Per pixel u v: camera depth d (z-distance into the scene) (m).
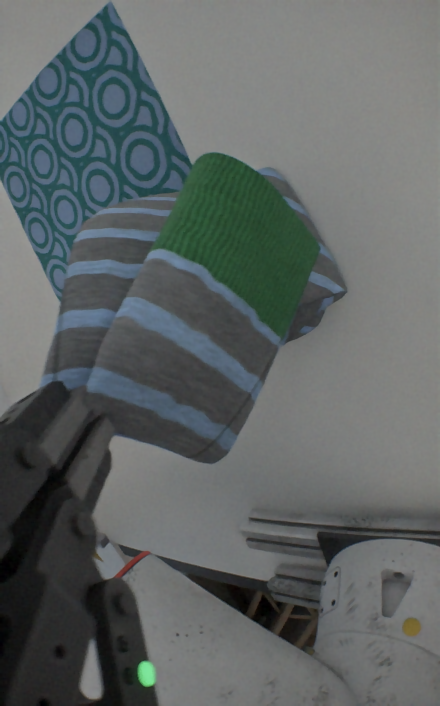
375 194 0.217
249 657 0.207
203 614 0.229
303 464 0.345
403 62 0.173
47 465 0.087
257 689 0.190
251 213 0.140
